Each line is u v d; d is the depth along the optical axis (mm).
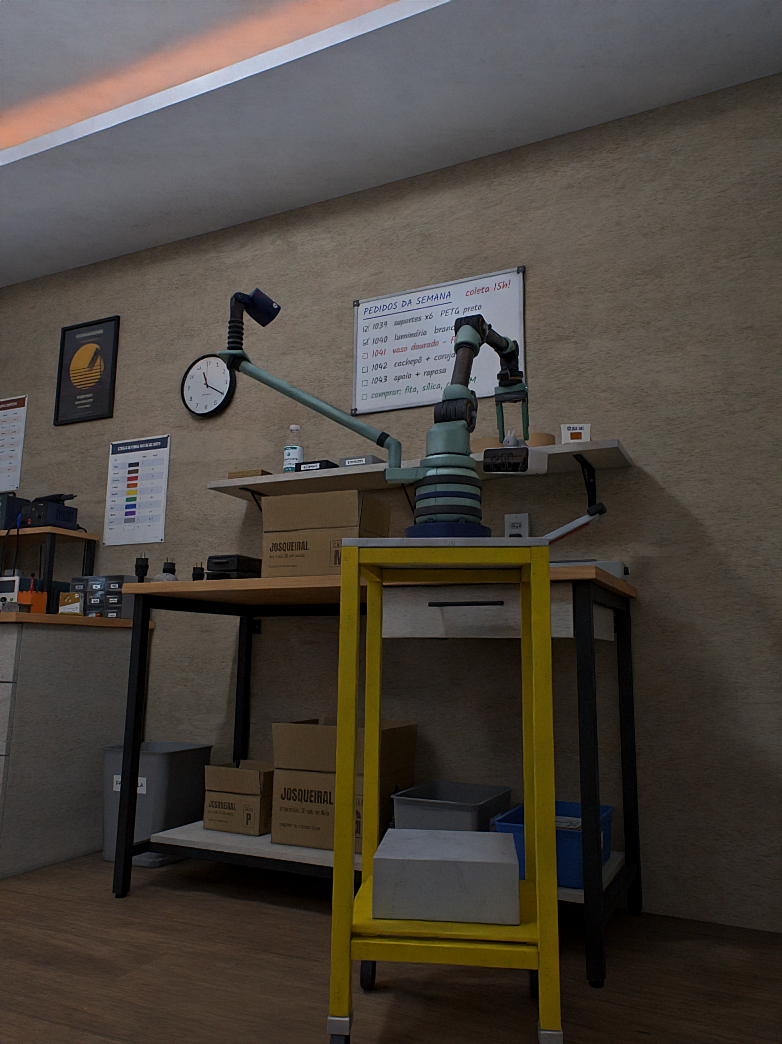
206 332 3155
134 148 2717
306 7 2370
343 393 2825
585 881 1676
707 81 2377
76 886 2309
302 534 2142
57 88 2724
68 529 3096
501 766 2364
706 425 2267
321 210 3002
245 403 3012
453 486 1540
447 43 2239
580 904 1767
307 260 2992
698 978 1699
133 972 1690
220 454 3024
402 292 2771
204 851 2215
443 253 2738
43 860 2517
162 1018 1480
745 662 2126
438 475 1543
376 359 2778
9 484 3506
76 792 2647
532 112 2512
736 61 2300
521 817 2097
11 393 3606
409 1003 1551
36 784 2509
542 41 2229
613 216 2491
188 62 2593
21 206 3081
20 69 2642
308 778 2194
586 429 2234
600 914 1655
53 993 1587
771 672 2095
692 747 2148
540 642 1352
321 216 2997
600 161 2540
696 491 2250
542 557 1377
